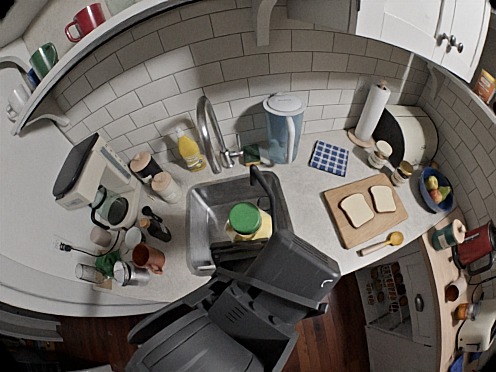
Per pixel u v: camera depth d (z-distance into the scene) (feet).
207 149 1.172
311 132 2.466
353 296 3.302
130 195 2.032
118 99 1.417
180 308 0.274
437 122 1.636
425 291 1.129
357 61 1.471
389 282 2.199
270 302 0.307
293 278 0.301
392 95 1.891
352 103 2.040
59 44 0.521
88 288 1.325
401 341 1.201
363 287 2.982
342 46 1.322
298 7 0.824
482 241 0.569
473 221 1.009
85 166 1.202
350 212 1.617
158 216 1.931
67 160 1.216
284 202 1.903
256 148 2.270
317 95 1.906
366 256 1.426
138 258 1.465
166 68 1.329
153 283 1.496
